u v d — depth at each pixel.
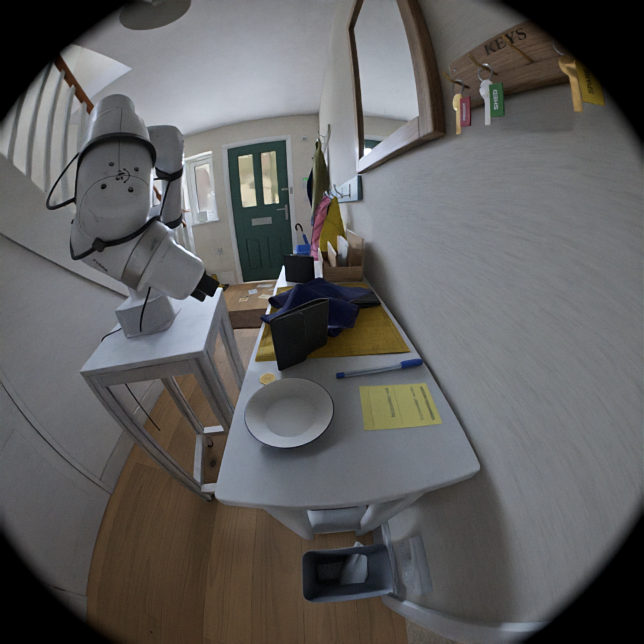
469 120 0.122
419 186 0.318
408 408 0.265
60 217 0.448
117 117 0.082
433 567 0.214
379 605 0.332
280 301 0.546
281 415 0.260
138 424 0.451
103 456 0.662
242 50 0.621
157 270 0.174
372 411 0.267
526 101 0.058
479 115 0.126
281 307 0.538
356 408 0.274
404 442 0.223
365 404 0.278
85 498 0.425
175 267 0.182
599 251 0.058
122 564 0.309
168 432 1.036
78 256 0.119
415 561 0.247
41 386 0.396
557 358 0.111
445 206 0.259
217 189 2.462
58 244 0.476
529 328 0.145
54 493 0.266
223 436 1.054
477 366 0.229
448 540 0.209
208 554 0.508
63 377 0.533
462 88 0.104
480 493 0.181
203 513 0.672
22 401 0.276
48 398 0.423
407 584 0.230
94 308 0.765
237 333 1.976
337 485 0.187
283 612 0.324
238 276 3.136
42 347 0.428
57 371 0.502
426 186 0.296
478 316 0.226
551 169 0.077
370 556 0.484
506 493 0.138
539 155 0.082
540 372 0.130
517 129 0.090
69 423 0.511
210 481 0.819
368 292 0.548
